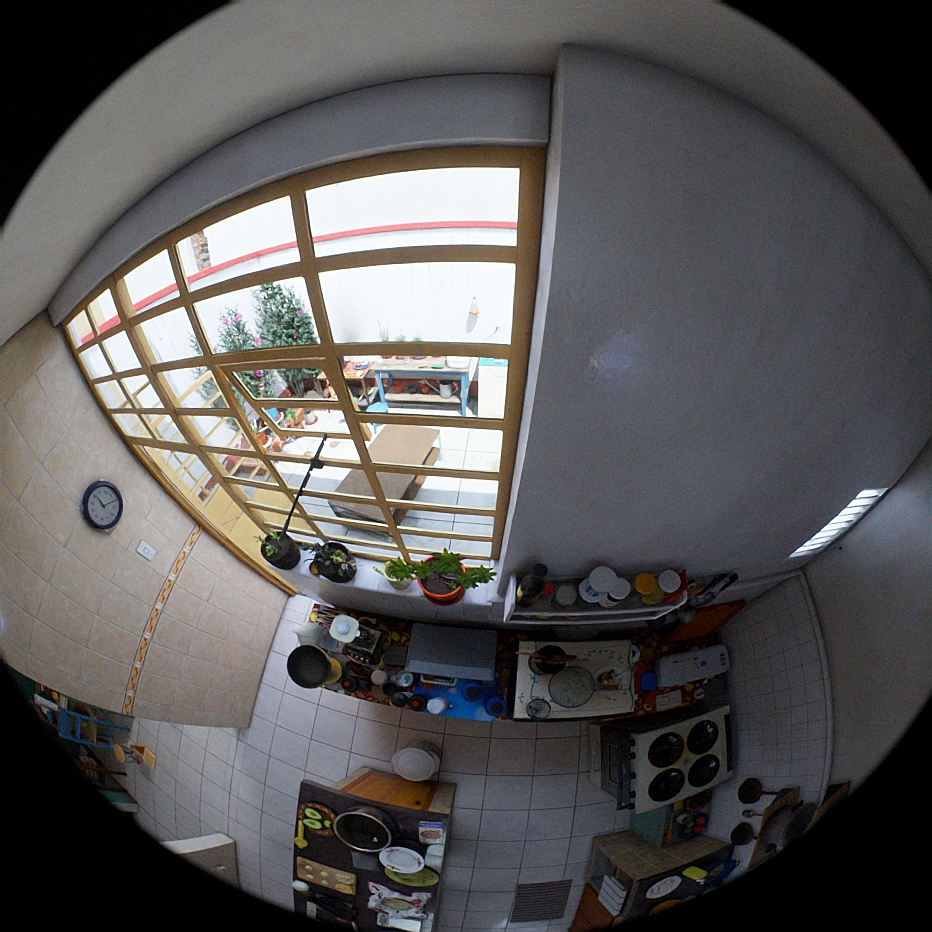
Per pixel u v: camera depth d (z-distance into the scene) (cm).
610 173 18.1
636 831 55.7
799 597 78.6
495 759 127.5
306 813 46.2
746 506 50.2
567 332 30.5
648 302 26.6
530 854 59.0
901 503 35.0
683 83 8.5
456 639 115.7
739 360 28.9
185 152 14.5
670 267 23.5
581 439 41.3
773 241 17.7
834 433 33.0
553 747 132.3
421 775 98.6
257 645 161.4
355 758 120.3
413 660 107.4
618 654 99.8
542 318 32.0
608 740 108.8
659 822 49.3
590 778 106.5
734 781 46.4
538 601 76.3
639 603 73.4
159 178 16.8
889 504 41.2
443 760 126.4
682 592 65.5
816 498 47.0
